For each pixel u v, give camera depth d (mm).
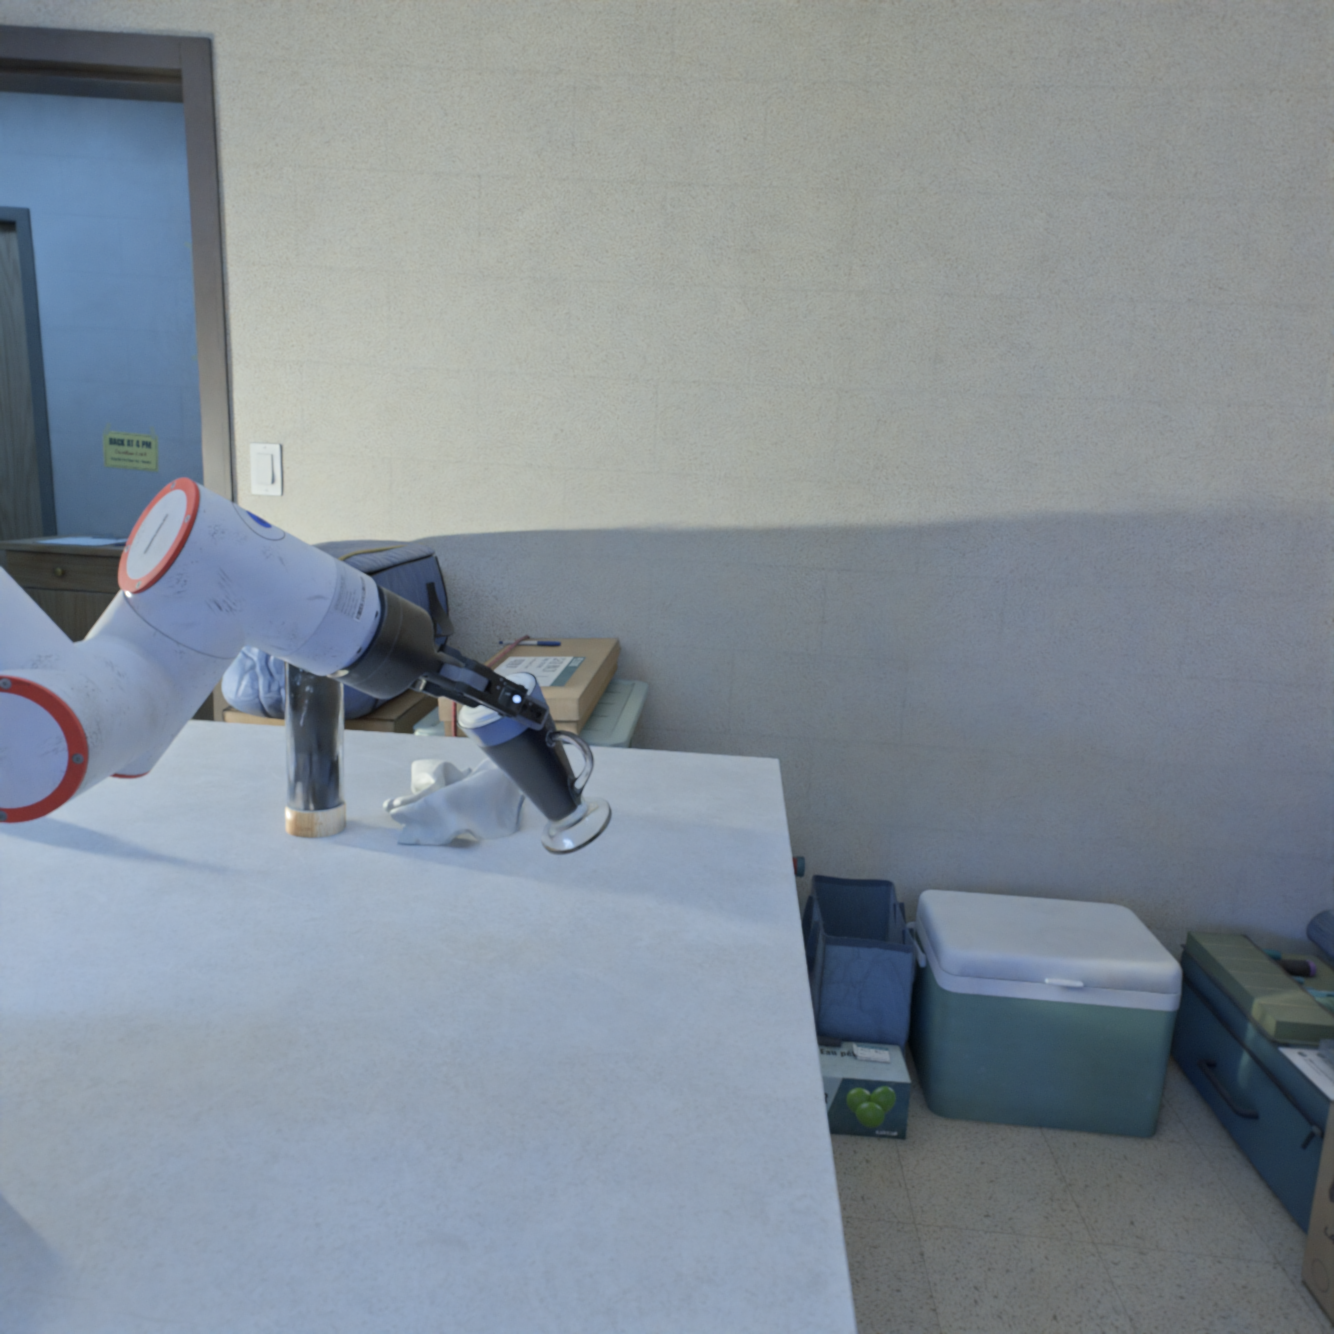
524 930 989
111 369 4018
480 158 2186
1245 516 2234
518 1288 570
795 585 2322
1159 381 2190
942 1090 2100
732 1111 731
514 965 921
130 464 4084
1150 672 2311
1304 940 2412
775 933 1010
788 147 2145
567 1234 610
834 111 2127
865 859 2439
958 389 2218
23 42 2189
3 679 527
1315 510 2223
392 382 2288
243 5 2159
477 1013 840
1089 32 2073
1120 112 2096
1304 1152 1848
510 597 2368
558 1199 638
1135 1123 2085
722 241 2188
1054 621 2302
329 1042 791
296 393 2306
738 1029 836
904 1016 2131
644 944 973
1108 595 2284
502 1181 651
